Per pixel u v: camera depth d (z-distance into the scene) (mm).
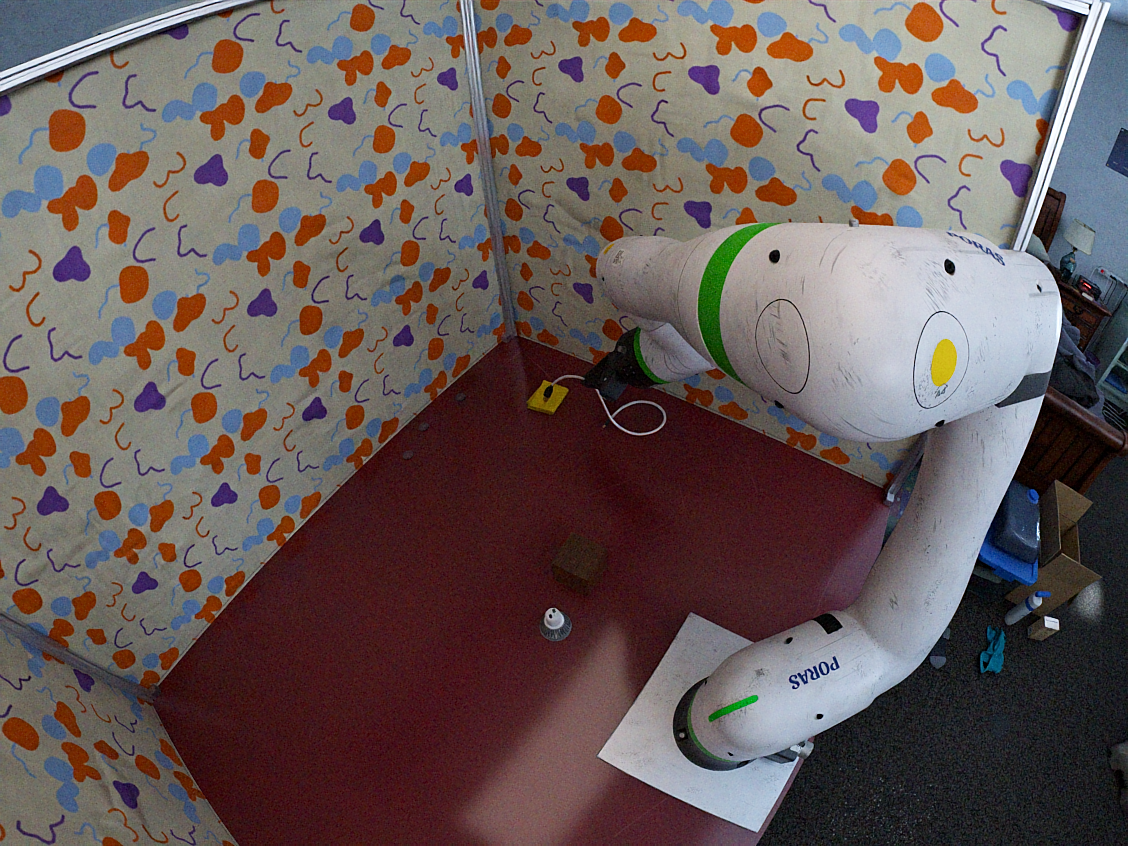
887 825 870
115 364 428
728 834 459
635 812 501
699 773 526
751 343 254
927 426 206
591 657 673
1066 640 1083
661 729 579
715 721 407
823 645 415
